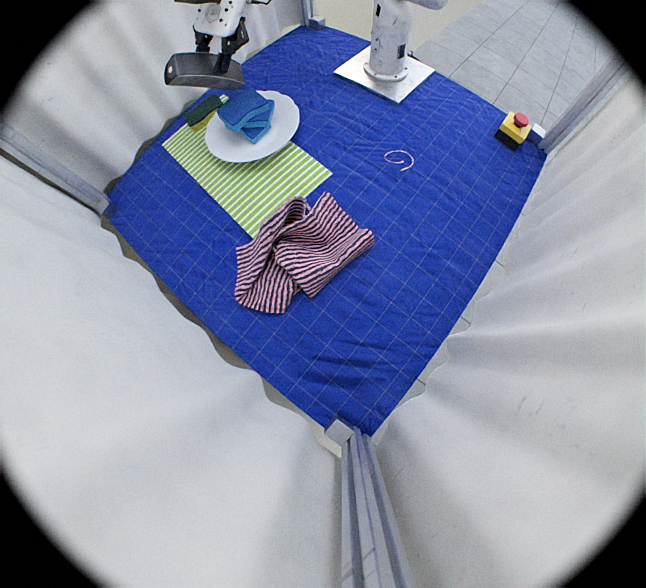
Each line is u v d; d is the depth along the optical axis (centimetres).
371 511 20.7
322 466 38.7
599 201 26.3
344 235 53.7
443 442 27.4
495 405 25.0
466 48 174.3
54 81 29.4
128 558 8.5
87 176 53.0
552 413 16.8
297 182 56.4
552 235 36.8
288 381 49.5
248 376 44.9
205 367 41.0
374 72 60.0
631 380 11.8
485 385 29.4
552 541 8.6
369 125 59.1
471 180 55.6
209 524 15.1
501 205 54.2
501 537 11.5
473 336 39.1
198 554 11.9
